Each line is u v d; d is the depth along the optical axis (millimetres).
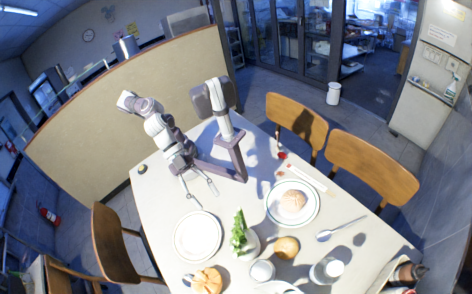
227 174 533
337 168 891
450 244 301
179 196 665
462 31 565
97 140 1183
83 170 1175
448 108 1120
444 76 999
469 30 505
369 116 2014
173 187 696
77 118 941
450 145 766
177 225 567
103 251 482
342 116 2044
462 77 841
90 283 631
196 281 407
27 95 1148
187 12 1163
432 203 629
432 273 295
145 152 1641
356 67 2745
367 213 546
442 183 631
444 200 511
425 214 637
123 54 1077
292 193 570
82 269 995
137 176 758
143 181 733
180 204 641
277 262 484
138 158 1612
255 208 608
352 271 434
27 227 728
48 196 1391
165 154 320
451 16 565
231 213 603
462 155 520
